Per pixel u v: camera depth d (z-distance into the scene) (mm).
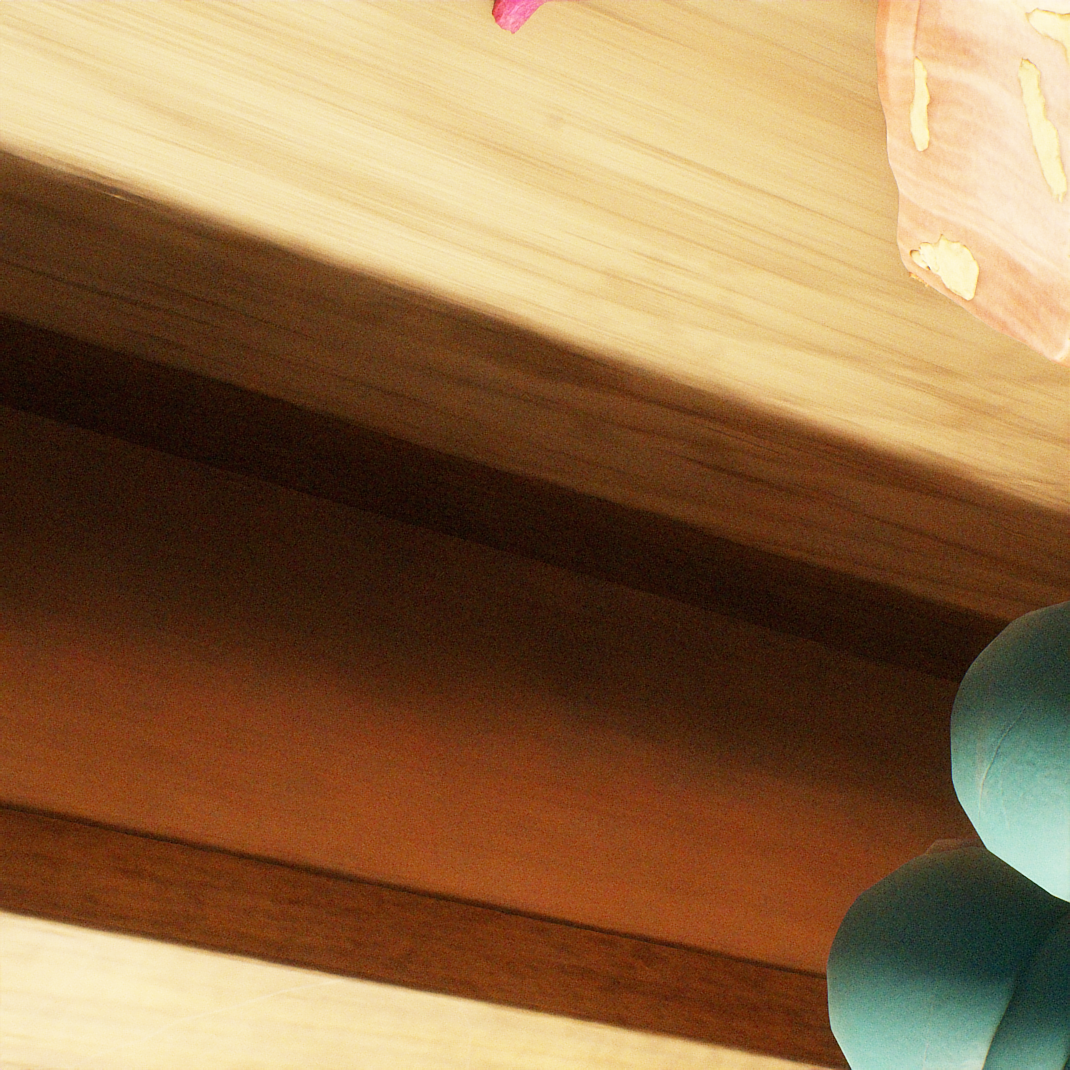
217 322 291
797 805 370
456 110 289
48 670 300
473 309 302
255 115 281
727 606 451
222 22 275
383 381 302
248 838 282
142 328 288
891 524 339
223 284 289
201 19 274
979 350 330
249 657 331
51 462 365
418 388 304
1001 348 331
